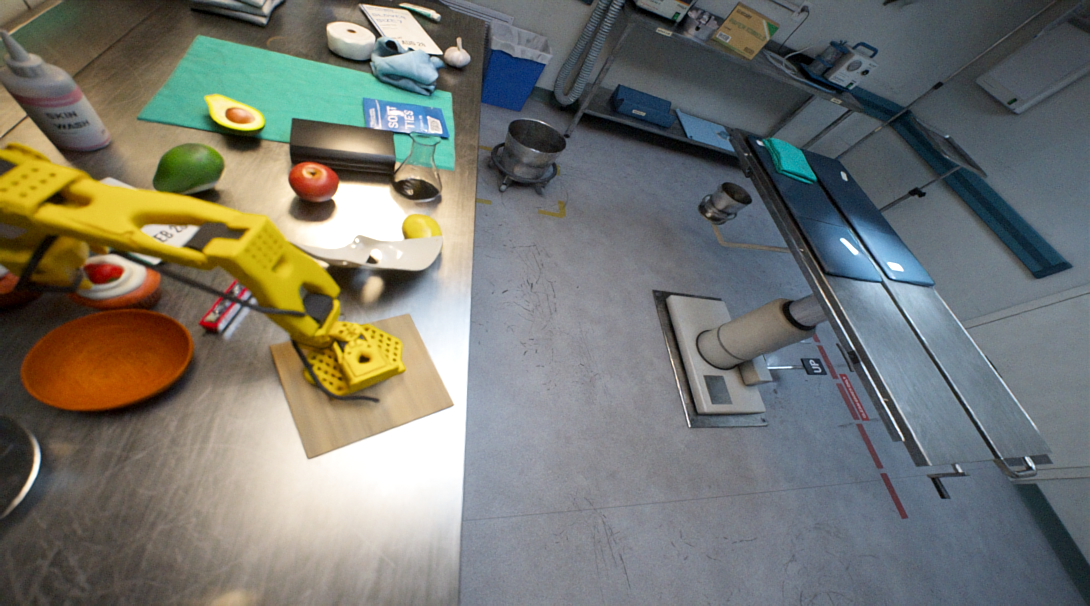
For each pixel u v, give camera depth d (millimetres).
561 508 1312
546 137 2068
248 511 385
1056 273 2189
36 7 524
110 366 405
